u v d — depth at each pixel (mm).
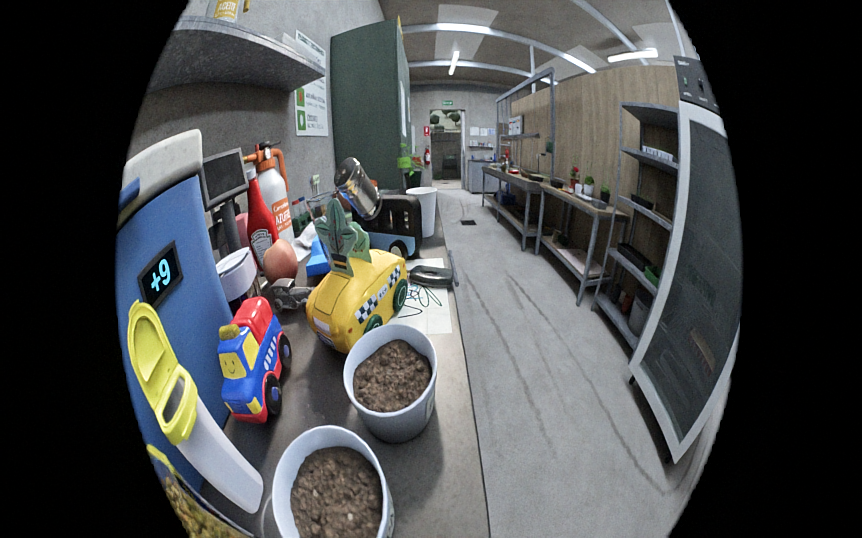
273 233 369
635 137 968
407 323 254
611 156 1390
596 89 1340
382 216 386
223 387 93
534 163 3262
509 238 3037
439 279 309
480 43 3020
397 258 268
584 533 325
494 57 3547
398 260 267
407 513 95
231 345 104
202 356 93
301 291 267
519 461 752
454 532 83
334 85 936
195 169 82
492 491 665
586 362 1116
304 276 367
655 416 465
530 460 740
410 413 121
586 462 609
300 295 267
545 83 4322
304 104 705
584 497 471
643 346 700
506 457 786
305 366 195
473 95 5324
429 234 493
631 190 1176
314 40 655
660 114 461
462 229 3421
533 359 1253
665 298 535
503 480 696
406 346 182
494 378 1186
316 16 597
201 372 87
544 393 1029
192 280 90
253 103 389
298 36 516
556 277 2062
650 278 810
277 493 61
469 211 4352
